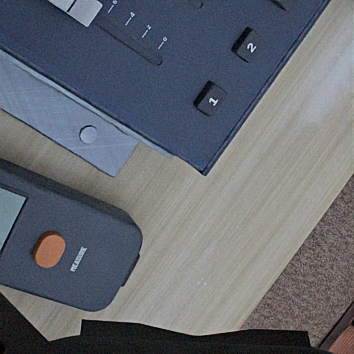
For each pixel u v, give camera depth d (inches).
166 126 16.50
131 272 19.61
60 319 20.05
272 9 16.52
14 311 3.85
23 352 3.60
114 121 16.60
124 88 15.52
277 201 21.12
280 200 21.14
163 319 21.19
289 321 70.50
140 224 19.88
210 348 4.11
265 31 16.70
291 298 69.58
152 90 15.89
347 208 68.18
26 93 17.48
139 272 20.38
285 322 70.37
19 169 17.74
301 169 21.03
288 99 20.10
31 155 18.18
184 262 20.76
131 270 19.57
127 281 20.35
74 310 20.10
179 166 19.68
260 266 21.71
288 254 21.91
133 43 15.14
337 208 67.78
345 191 67.43
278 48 17.11
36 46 14.09
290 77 19.89
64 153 18.46
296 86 20.05
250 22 16.38
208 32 15.94
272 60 17.18
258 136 20.18
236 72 16.81
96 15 14.44
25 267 18.05
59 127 18.06
